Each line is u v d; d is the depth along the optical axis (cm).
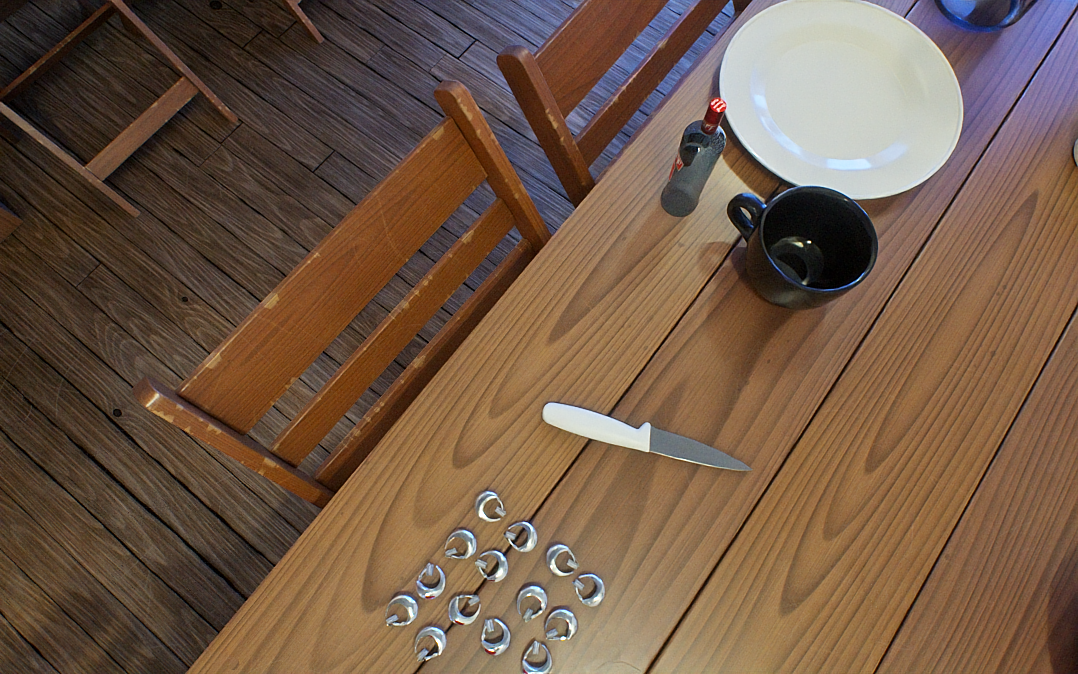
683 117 68.9
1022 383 60.7
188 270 145.3
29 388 137.0
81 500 130.4
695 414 59.5
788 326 62.1
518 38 165.0
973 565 55.8
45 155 153.7
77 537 128.3
